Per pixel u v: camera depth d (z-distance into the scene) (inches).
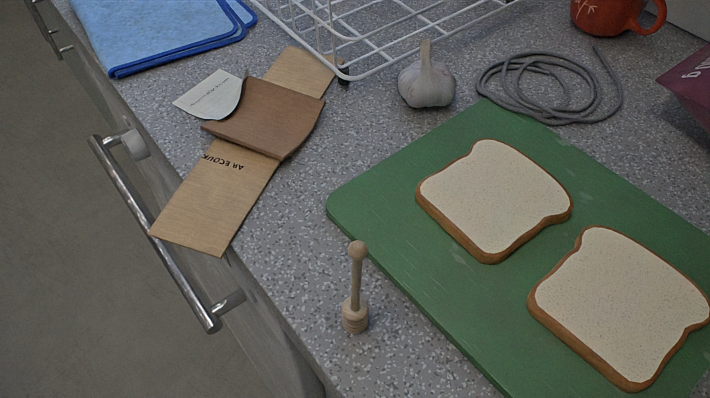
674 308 14.80
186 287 24.47
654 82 22.60
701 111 18.63
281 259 16.79
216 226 17.43
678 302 14.92
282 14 25.59
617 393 13.79
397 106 21.45
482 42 24.31
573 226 17.19
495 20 25.45
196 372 50.45
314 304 15.80
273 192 18.53
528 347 14.57
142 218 26.96
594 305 14.84
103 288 56.04
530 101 21.31
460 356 14.83
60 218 61.80
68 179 65.60
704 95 18.31
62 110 73.58
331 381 14.37
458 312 15.21
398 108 21.38
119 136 30.86
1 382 49.66
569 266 15.64
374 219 17.29
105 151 29.91
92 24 23.74
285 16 25.49
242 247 17.06
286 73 22.52
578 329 14.37
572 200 17.26
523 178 17.81
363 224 17.16
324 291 16.08
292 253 16.94
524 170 18.04
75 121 72.20
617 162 19.61
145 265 57.88
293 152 19.76
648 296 15.03
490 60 23.45
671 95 22.06
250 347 38.40
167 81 22.31
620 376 13.56
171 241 17.18
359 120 20.91
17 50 82.17
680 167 19.48
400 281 15.84
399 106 21.46
